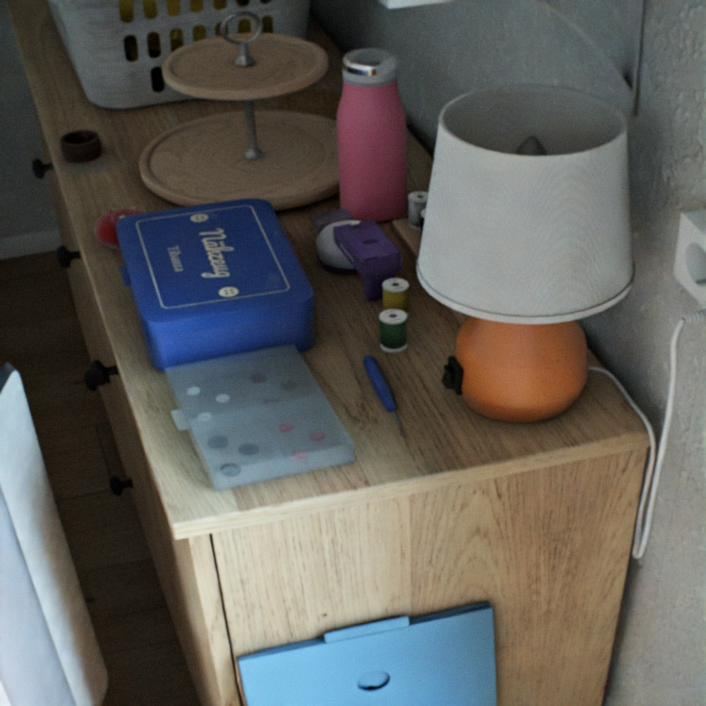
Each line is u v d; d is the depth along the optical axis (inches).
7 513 49.04
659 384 50.07
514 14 54.09
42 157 110.85
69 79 75.44
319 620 52.08
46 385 101.32
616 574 55.31
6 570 48.94
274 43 63.85
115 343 54.48
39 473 54.06
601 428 49.45
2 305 110.22
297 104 71.31
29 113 107.80
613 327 52.86
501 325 47.64
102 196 64.25
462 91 62.43
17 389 51.13
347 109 57.88
